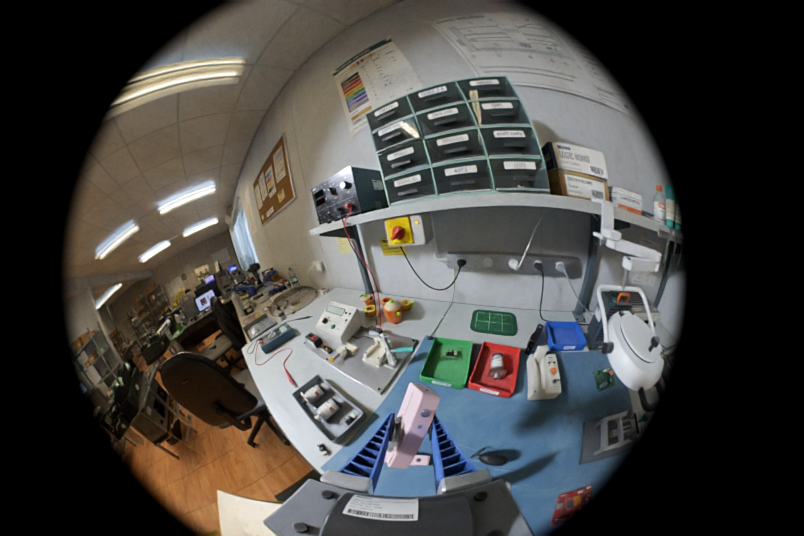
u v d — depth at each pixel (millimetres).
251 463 351
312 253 1206
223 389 402
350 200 449
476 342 413
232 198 2593
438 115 214
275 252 1743
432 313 615
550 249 333
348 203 458
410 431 97
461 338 451
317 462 173
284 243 1472
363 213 475
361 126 539
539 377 197
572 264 257
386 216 396
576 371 126
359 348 517
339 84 437
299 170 908
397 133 270
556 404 109
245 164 1529
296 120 711
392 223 404
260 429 694
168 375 180
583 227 199
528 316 404
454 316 559
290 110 688
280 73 384
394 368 409
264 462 407
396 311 584
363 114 499
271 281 1726
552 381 152
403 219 381
